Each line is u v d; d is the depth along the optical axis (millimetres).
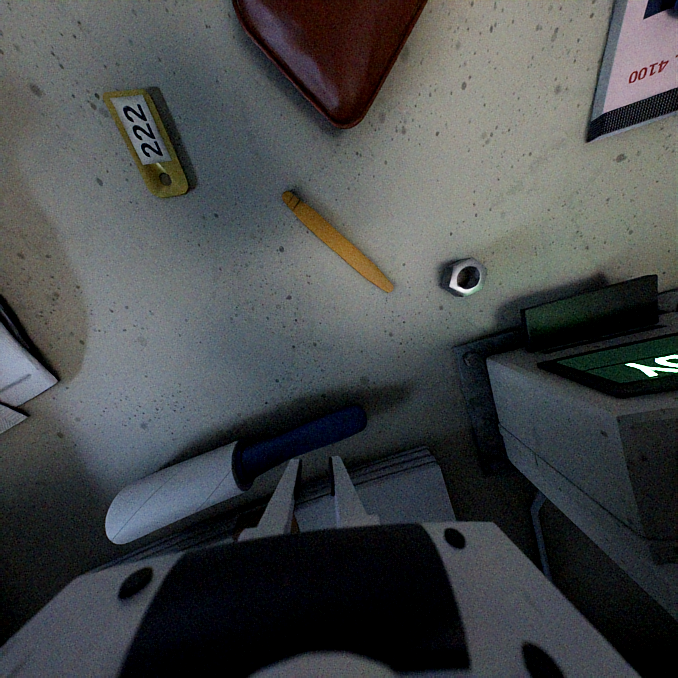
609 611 326
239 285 235
